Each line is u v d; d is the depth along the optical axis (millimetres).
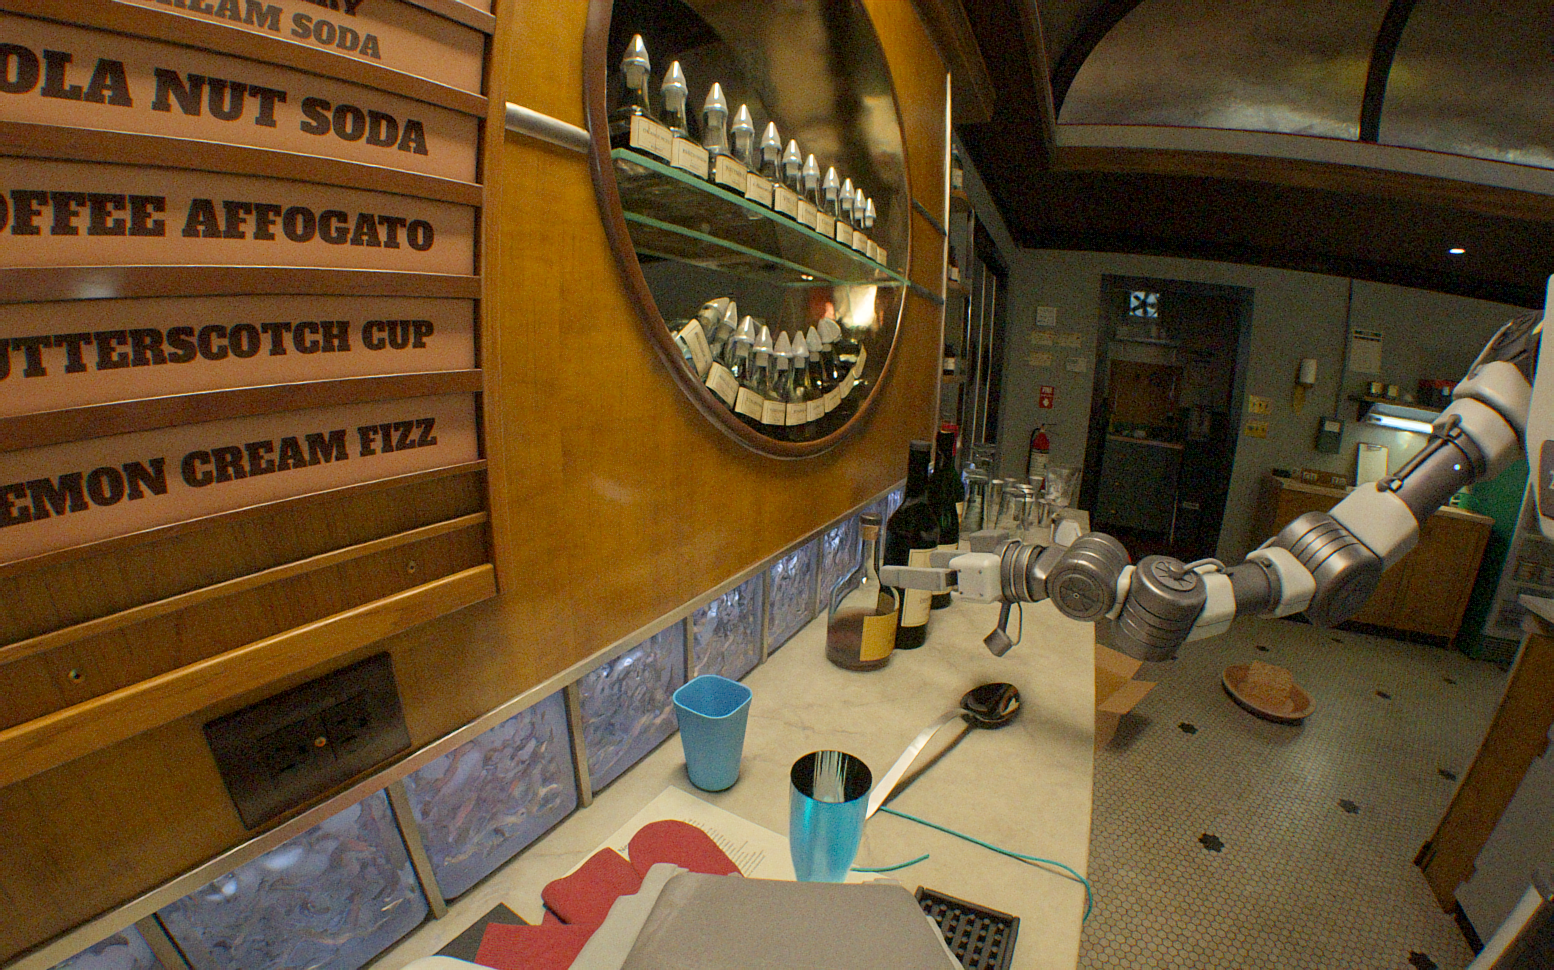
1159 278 3283
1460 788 1046
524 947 335
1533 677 876
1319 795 1526
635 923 106
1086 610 511
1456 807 1041
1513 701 930
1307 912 1098
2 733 125
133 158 141
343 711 276
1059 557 565
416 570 310
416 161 256
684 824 480
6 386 122
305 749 258
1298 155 1760
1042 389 3858
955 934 364
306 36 186
